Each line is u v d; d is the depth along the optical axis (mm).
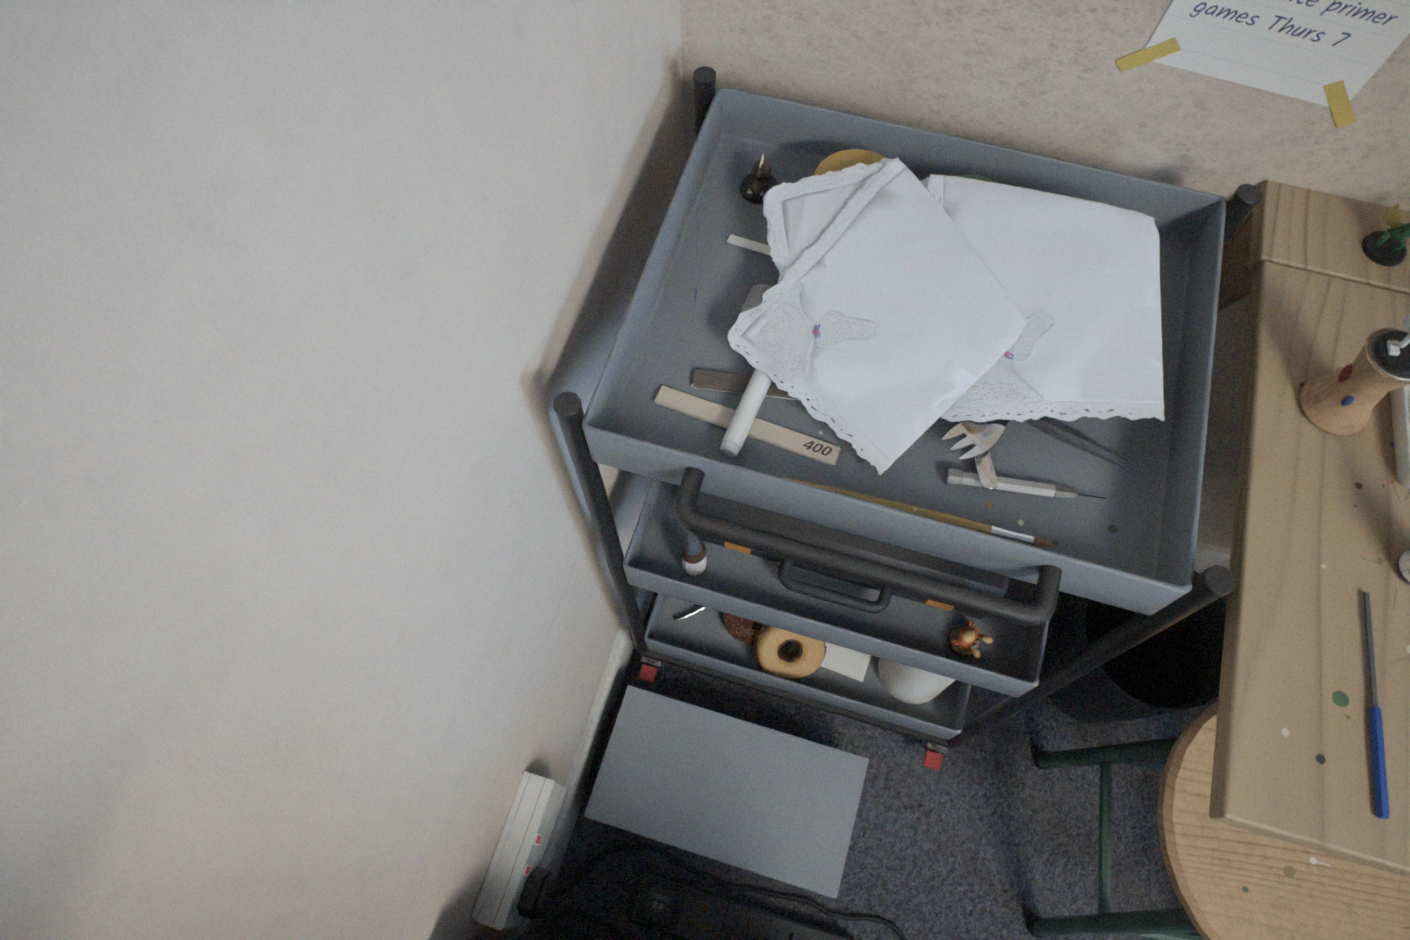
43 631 277
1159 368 628
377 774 562
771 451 658
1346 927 757
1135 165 748
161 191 277
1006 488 636
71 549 280
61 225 246
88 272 259
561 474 779
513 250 551
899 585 581
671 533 949
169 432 308
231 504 351
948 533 586
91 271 260
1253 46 628
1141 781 1236
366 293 405
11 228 232
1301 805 531
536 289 606
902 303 656
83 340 263
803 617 859
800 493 600
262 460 363
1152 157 736
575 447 644
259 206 321
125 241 268
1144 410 624
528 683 857
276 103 315
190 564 337
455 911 820
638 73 690
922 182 691
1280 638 571
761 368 661
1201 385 624
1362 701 554
